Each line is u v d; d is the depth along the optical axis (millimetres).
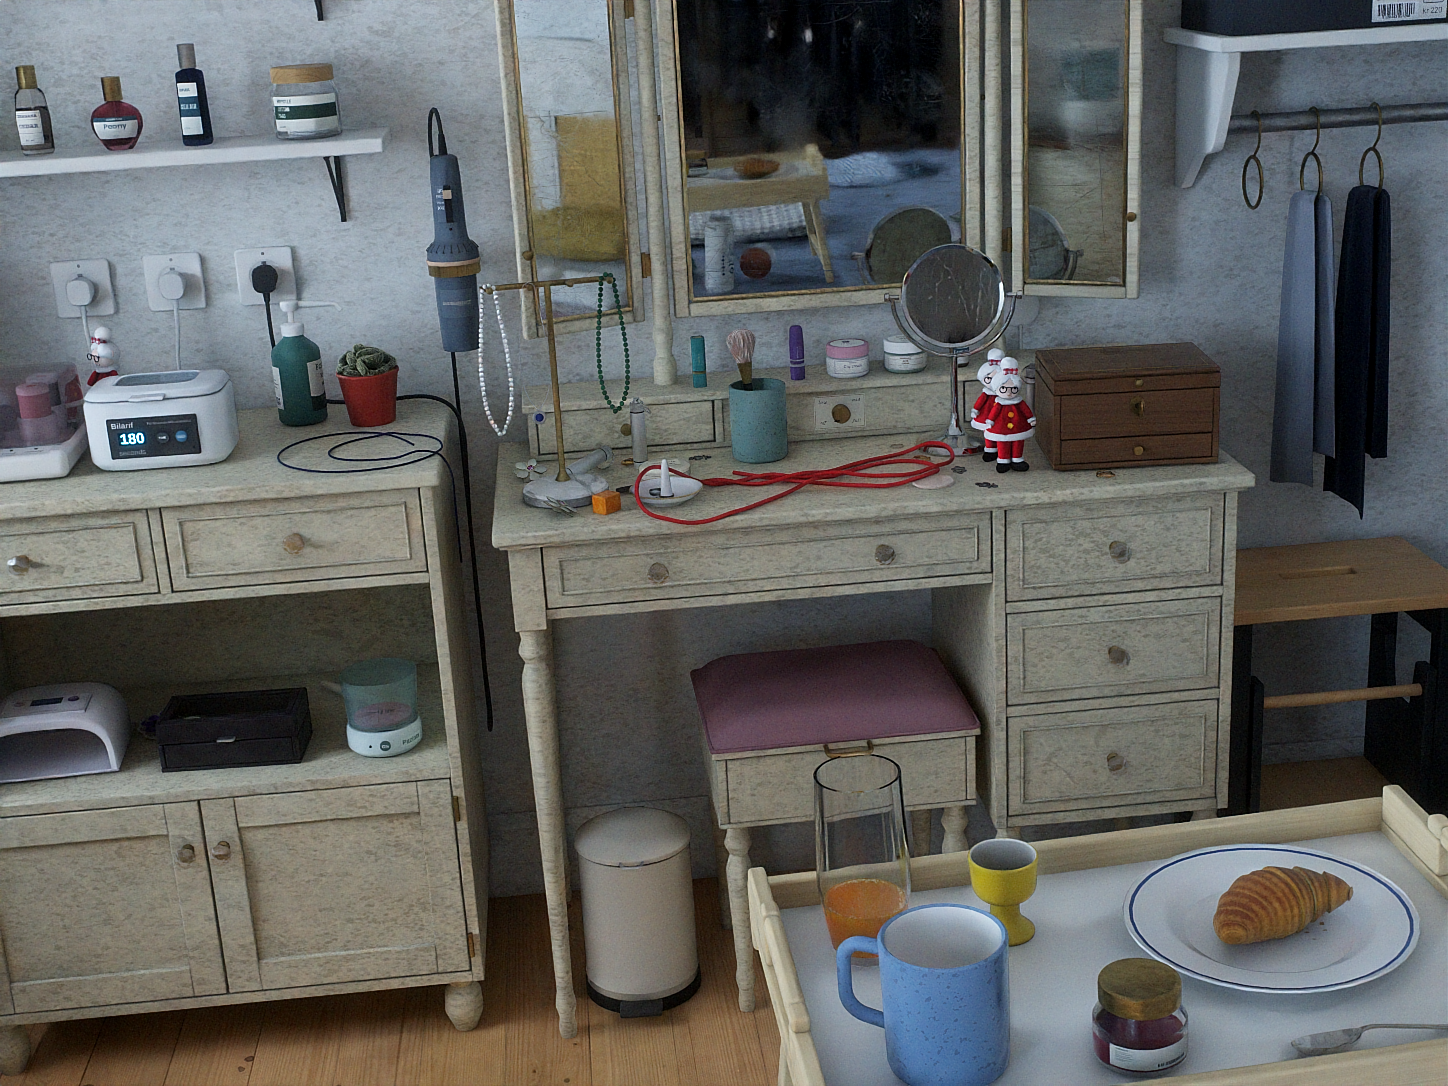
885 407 2789
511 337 2849
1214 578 2579
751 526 2473
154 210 2742
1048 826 3172
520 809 3090
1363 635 3139
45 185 2717
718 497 2548
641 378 2850
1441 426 3037
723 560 2504
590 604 2505
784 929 1315
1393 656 2985
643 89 2672
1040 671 2597
